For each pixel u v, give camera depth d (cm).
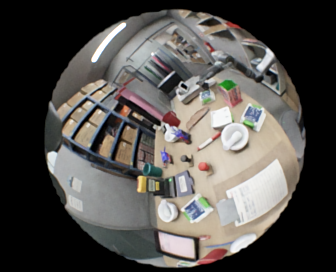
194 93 57.2
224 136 29.2
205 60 231.7
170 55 191.5
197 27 85.4
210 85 52.4
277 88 48.9
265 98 76.4
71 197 38.3
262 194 13.3
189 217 23.3
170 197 35.0
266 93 75.2
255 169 19.1
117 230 57.3
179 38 192.9
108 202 93.0
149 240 51.5
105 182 110.8
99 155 93.7
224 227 15.2
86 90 105.4
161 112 66.5
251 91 98.9
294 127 23.5
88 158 102.3
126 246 23.6
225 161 28.7
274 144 16.5
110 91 161.9
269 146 18.0
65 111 57.7
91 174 96.4
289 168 8.3
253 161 21.0
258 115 21.5
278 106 56.6
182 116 60.7
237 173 23.5
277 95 57.0
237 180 22.1
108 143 117.2
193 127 48.5
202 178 31.9
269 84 63.6
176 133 42.0
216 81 51.7
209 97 45.2
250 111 24.4
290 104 33.1
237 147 23.2
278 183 10.3
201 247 13.1
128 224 89.1
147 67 173.1
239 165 24.2
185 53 317.8
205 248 11.8
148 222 117.8
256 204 13.0
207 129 41.1
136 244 34.8
